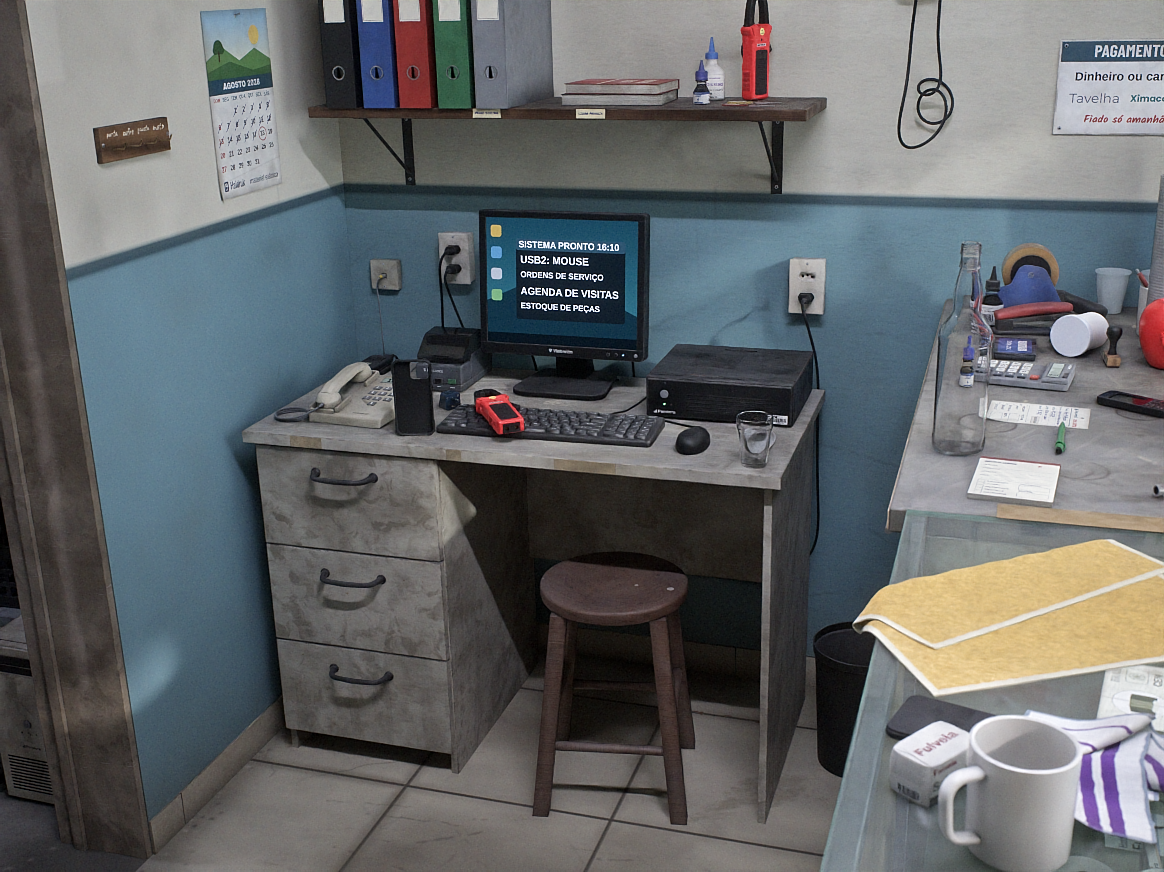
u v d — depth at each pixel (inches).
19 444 93.23
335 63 108.51
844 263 112.06
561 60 113.97
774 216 112.61
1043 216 106.12
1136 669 51.33
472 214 120.85
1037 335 98.58
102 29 90.07
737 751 114.74
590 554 110.43
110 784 101.02
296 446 105.65
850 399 115.57
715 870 99.52
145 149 94.68
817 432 115.28
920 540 64.32
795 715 117.21
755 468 95.91
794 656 113.66
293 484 107.37
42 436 92.48
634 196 115.75
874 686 51.24
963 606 56.47
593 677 127.50
